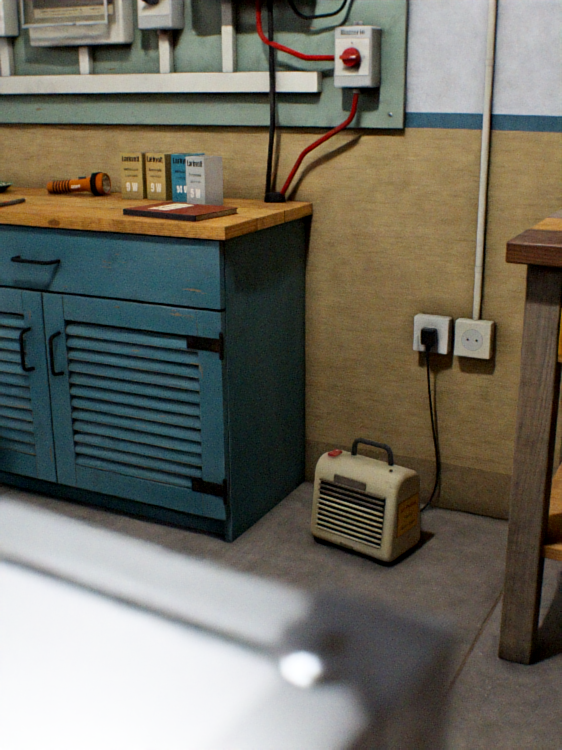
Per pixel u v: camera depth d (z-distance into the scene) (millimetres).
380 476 2063
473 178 2119
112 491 2298
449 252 2191
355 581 2030
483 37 2026
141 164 2363
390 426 2383
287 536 2233
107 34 2359
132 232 2050
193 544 2197
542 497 1627
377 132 2191
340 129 2176
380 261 2274
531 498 1636
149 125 2463
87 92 2463
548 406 1579
